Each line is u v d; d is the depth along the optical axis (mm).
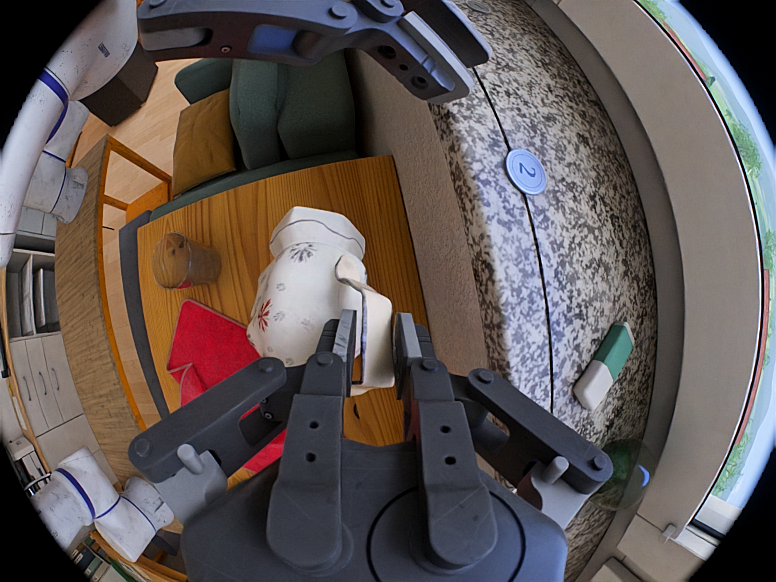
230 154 578
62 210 302
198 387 324
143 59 640
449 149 129
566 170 125
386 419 382
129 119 883
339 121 408
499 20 121
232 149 590
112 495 247
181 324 338
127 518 240
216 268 348
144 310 328
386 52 61
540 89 124
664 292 129
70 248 370
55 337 638
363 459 53
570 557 144
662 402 127
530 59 124
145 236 326
